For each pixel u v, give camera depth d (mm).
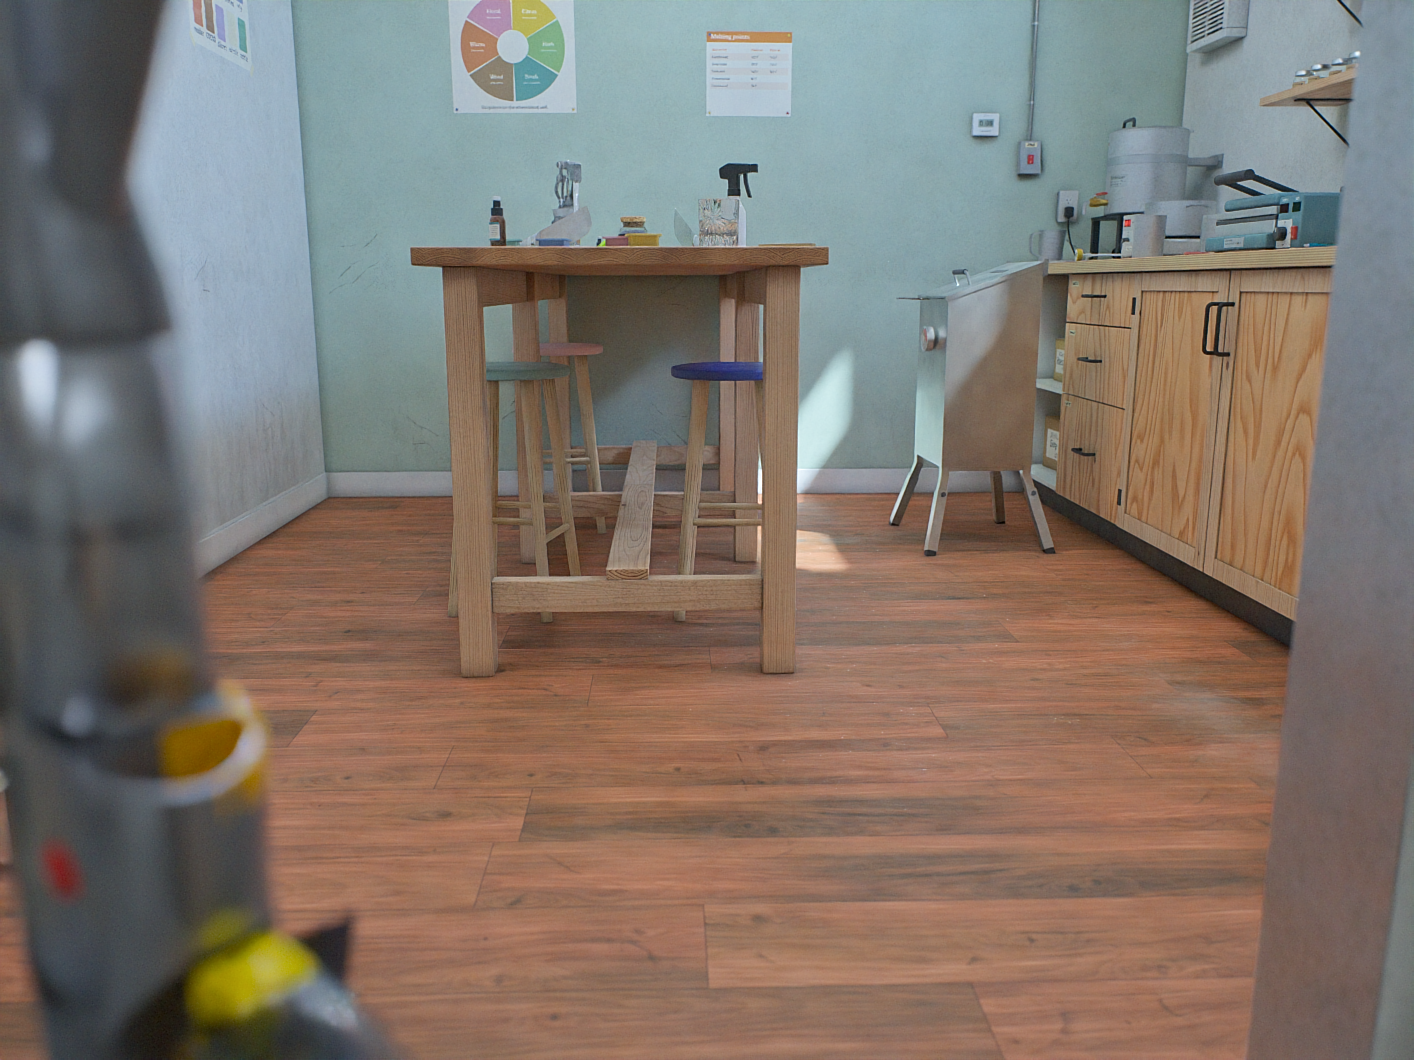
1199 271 2937
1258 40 3820
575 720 2222
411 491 4581
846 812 1832
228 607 3009
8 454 310
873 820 1805
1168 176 4002
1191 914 1534
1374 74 854
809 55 4293
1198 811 1833
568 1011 1331
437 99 4285
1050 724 2197
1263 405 2637
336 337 4457
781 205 4404
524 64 4268
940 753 2062
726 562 3486
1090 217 4450
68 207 309
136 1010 353
